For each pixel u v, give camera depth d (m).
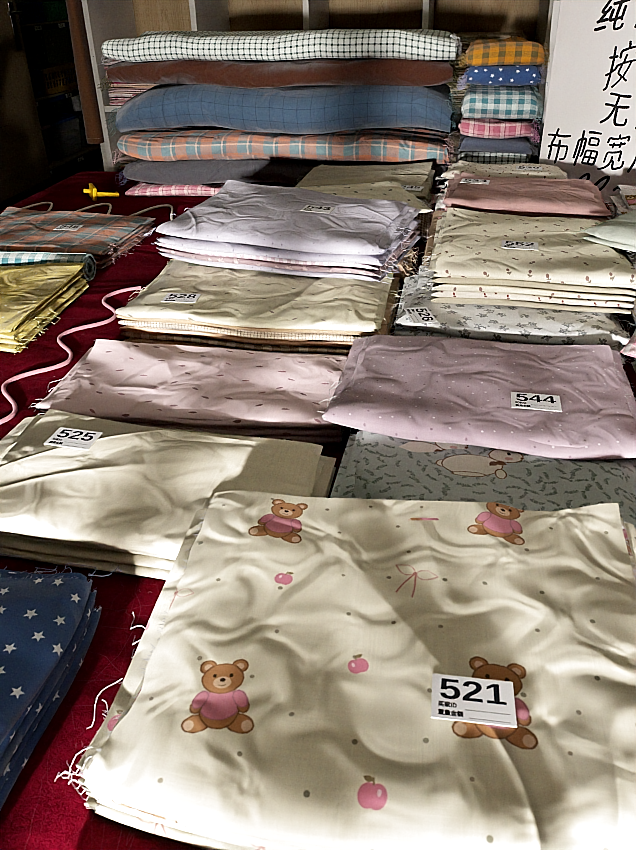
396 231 0.745
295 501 0.412
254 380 0.578
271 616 0.335
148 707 0.296
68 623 0.348
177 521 0.413
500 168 0.954
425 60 1.013
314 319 0.644
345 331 0.640
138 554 0.414
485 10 2.180
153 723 0.288
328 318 0.644
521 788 0.256
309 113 1.073
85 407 0.547
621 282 0.612
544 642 0.318
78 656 0.366
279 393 0.557
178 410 0.541
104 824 0.296
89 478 0.453
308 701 0.294
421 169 1.025
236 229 0.742
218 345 0.672
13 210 1.040
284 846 0.270
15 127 3.478
